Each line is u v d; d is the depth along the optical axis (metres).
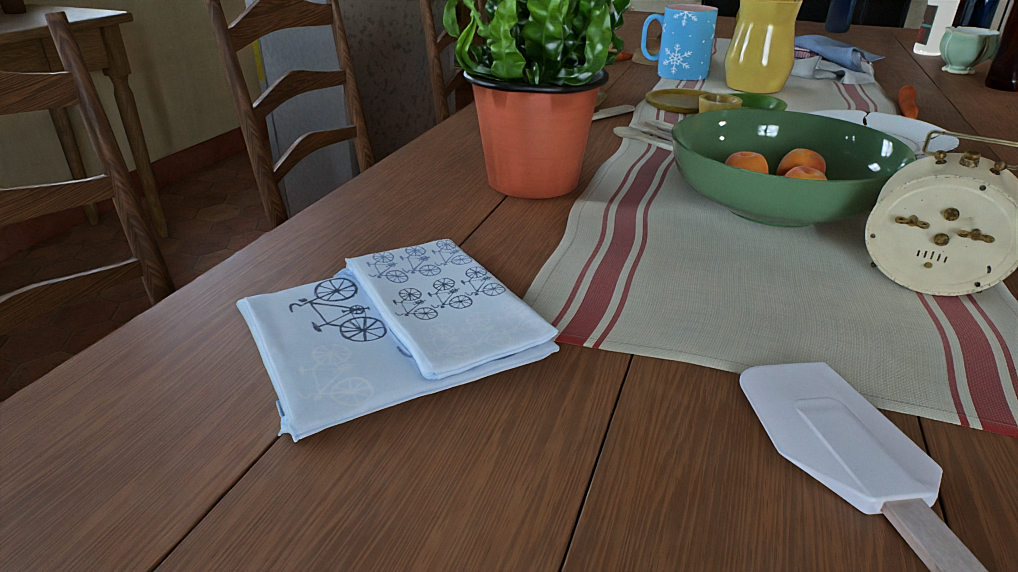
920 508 0.355
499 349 0.464
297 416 0.406
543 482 0.381
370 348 0.477
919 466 0.383
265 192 1.195
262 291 0.560
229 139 3.062
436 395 0.446
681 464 0.395
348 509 0.362
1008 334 0.518
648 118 1.021
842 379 0.454
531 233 0.666
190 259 2.211
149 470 0.384
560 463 0.394
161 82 2.665
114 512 0.357
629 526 0.355
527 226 0.680
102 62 2.003
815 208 0.610
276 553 0.337
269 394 0.444
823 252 0.637
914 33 1.762
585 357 0.486
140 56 2.552
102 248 2.270
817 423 0.410
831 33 1.742
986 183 0.498
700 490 0.377
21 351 1.754
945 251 0.543
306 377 0.440
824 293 0.570
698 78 1.246
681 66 1.233
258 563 0.332
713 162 0.631
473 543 0.344
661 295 0.562
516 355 0.470
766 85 1.154
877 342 0.507
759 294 0.566
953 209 0.517
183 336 0.501
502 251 0.631
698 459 0.398
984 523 0.360
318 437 0.410
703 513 0.363
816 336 0.512
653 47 1.483
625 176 0.804
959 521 0.361
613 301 0.552
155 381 0.454
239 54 3.042
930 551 0.332
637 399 0.446
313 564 0.332
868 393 0.452
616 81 1.239
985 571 0.323
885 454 0.387
